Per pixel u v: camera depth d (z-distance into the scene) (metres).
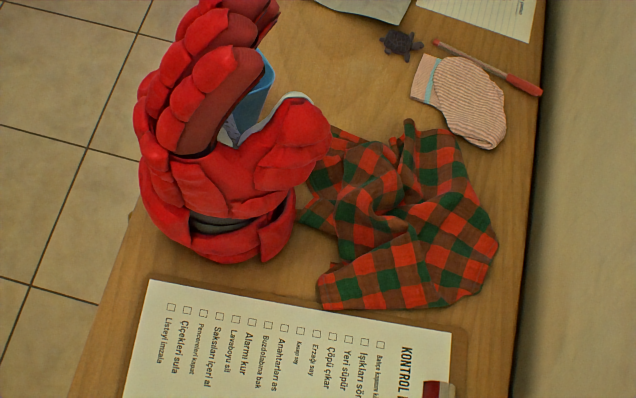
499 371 0.899
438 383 0.867
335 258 0.938
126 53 2.051
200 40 0.675
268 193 0.810
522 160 1.041
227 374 0.851
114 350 0.850
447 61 1.090
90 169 1.879
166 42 2.084
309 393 0.853
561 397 0.790
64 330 1.688
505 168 1.031
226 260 0.906
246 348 0.868
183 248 0.918
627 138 0.797
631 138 0.787
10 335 1.665
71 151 1.895
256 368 0.859
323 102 1.040
